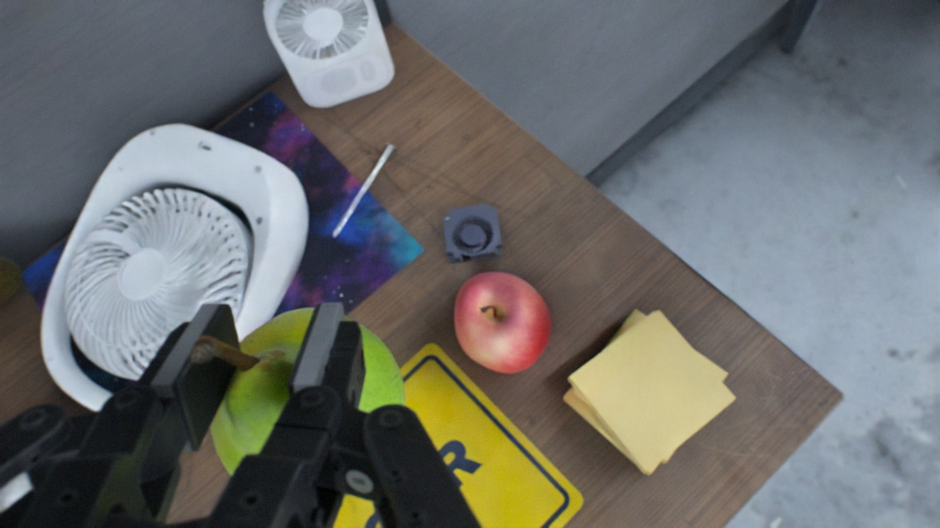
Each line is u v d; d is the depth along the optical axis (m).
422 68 0.605
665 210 1.509
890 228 1.413
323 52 0.541
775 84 1.617
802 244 1.426
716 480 0.417
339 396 0.140
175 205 0.542
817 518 1.192
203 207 0.538
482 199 0.534
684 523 0.409
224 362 0.175
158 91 0.568
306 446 0.127
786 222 1.453
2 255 0.573
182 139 0.507
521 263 0.504
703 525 0.407
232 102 0.634
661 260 0.489
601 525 0.416
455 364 0.476
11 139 0.507
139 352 0.513
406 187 0.549
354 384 0.158
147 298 0.474
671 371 0.417
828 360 1.311
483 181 0.541
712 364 0.434
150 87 0.560
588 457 0.435
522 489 0.432
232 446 0.187
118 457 0.119
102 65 0.517
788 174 1.504
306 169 0.571
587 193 0.522
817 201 1.465
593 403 0.413
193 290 0.474
